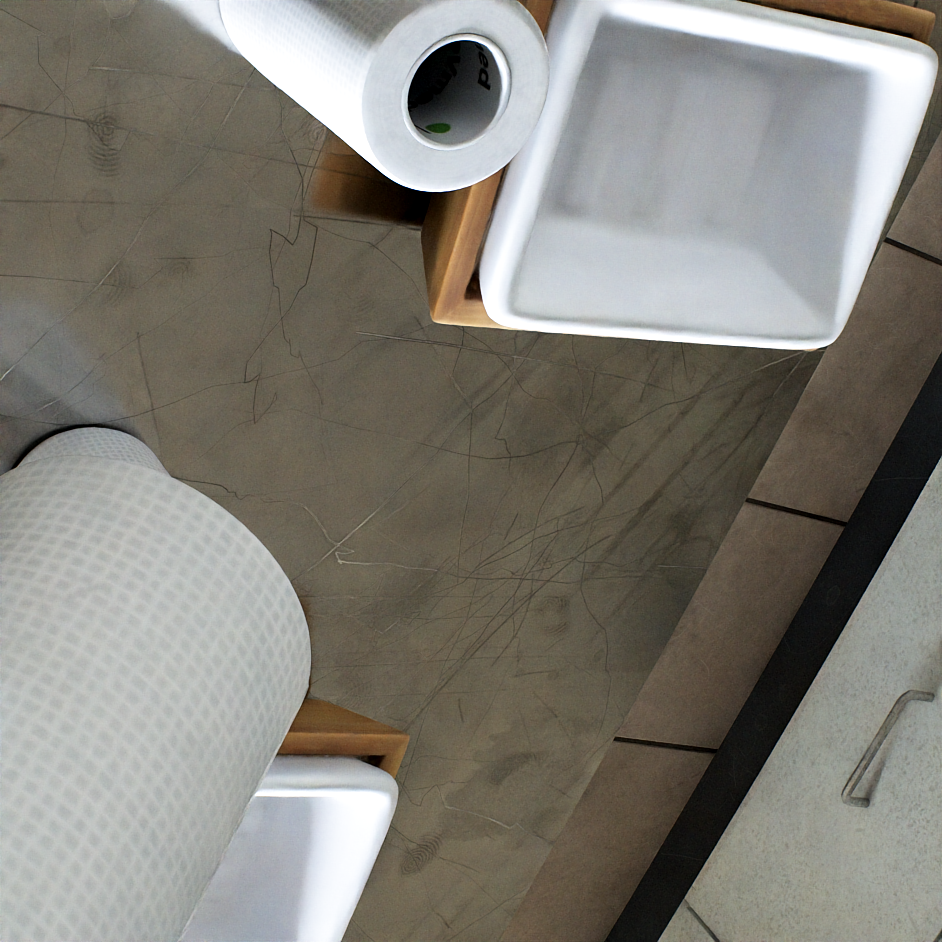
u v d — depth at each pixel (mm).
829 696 1912
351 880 515
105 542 193
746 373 558
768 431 574
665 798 2108
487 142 385
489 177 437
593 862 2106
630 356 534
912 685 1829
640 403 544
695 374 548
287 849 526
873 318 1882
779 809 1936
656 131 469
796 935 1883
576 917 2143
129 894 173
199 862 186
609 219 477
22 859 164
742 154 483
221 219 453
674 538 578
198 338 467
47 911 163
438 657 557
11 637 180
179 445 480
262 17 403
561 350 521
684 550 583
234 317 468
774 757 1983
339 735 503
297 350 482
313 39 382
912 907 1774
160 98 430
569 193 464
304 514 509
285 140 450
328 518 513
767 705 2058
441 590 545
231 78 436
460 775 587
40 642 180
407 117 374
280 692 203
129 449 458
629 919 2164
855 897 1833
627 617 586
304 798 520
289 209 460
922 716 1811
